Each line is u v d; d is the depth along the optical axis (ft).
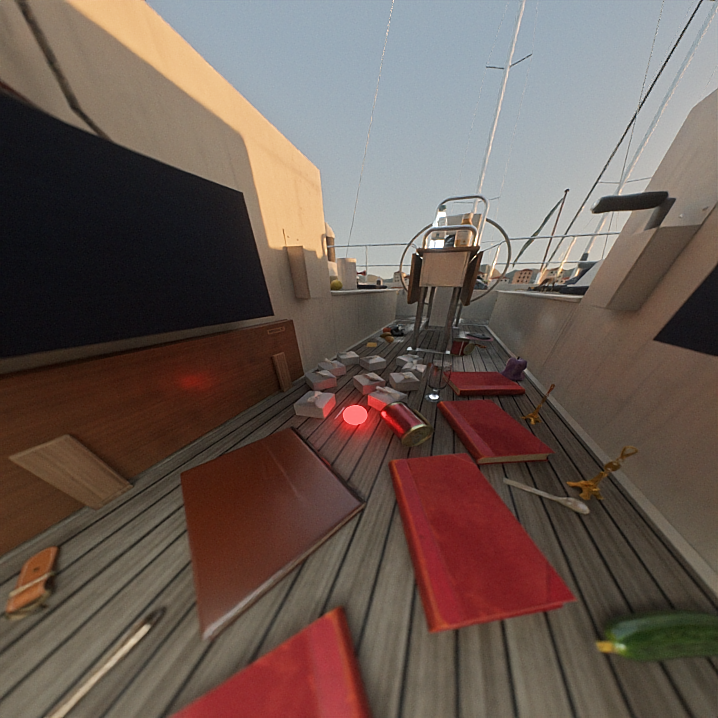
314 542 0.950
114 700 0.625
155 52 1.105
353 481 1.334
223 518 1.041
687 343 0.952
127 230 0.896
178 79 1.205
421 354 3.852
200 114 1.329
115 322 0.941
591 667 0.689
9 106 0.647
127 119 1.065
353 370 3.084
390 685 0.654
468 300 3.210
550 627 0.770
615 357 1.717
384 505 1.190
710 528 0.987
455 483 1.226
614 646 0.693
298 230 2.322
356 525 1.089
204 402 1.619
